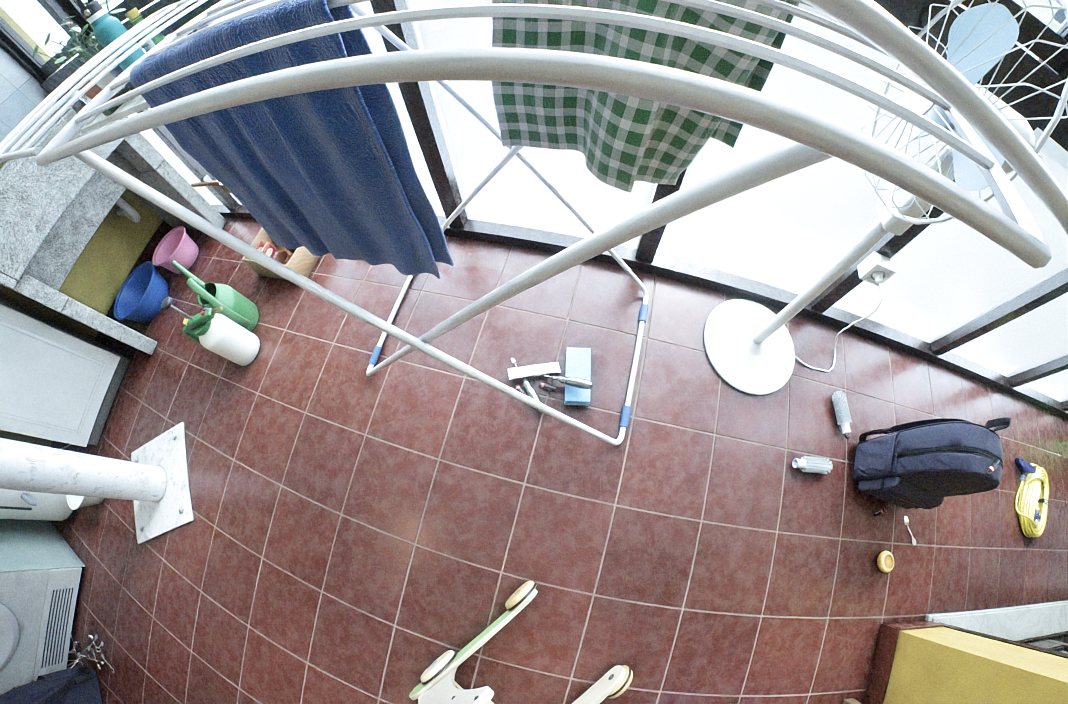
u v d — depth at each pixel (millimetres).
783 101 102
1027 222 97
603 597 833
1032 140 217
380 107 298
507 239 1177
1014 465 890
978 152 115
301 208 448
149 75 204
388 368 1050
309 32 151
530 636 794
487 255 1189
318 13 180
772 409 1004
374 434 978
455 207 1083
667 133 388
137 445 929
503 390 662
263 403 1004
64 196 545
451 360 578
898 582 789
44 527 702
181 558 799
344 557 851
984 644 465
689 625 798
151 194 246
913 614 743
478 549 875
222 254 1244
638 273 1164
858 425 980
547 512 911
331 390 1023
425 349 544
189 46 189
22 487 382
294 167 375
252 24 182
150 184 959
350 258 573
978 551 788
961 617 688
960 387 1021
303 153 335
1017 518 810
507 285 336
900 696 558
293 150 325
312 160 348
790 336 1090
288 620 770
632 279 1156
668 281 1154
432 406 1009
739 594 821
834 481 920
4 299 568
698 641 780
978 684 378
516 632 798
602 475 945
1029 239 90
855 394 1017
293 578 818
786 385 1030
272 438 964
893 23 62
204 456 932
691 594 828
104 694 545
